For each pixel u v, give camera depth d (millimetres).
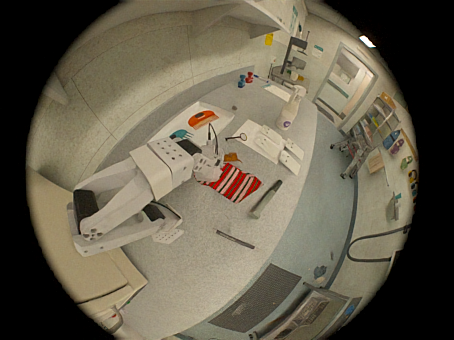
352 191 1174
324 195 1171
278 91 566
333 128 1856
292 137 398
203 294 181
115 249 175
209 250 240
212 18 124
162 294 165
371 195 672
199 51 290
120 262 152
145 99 286
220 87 545
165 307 140
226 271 216
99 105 154
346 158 1483
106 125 212
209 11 97
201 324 457
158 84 286
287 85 1766
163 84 302
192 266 219
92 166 218
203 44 270
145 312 105
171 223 173
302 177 326
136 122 312
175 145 117
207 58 347
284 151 351
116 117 231
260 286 747
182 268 214
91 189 59
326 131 1750
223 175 315
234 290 189
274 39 503
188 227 263
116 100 197
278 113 459
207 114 409
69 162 121
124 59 124
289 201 294
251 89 550
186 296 173
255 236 256
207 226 266
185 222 268
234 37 317
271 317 479
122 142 290
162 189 95
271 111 461
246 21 235
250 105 471
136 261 203
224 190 299
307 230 996
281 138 389
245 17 169
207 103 429
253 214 255
